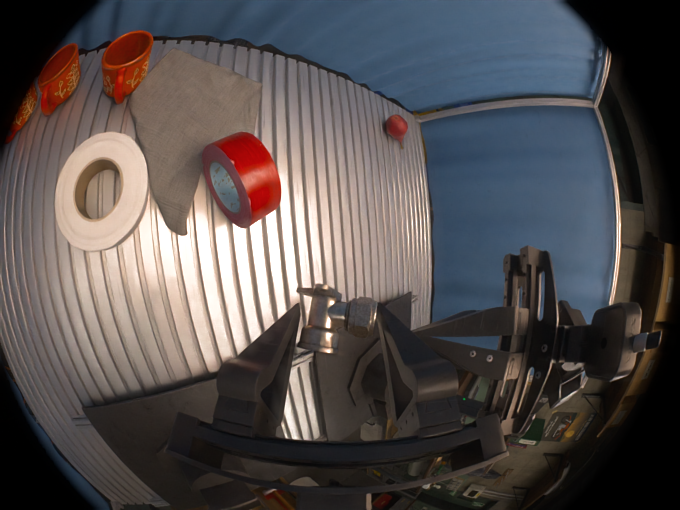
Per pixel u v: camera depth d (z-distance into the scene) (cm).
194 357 32.1
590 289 39.5
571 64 15.4
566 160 40.7
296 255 46.0
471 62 36.7
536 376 10.8
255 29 28.6
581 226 41.2
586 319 40.5
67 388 13.2
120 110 19.7
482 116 59.3
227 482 23.2
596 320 7.3
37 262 12.0
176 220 28.0
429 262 84.1
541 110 41.7
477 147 65.4
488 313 12.5
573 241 44.2
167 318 29.3
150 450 21.0
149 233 27.1
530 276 13.4
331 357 49.2
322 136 47.3
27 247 9.9
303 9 24.9
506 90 44.5
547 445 87.4
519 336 12.7
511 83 39.9
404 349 10.9
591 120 26.2
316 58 42.3
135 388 23.9
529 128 48.0
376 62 44.5
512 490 96.4
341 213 52.8
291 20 28.1
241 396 8.4
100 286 21.5
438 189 79.7
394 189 66.1
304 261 46.4
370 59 43.6
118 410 19.0
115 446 15.8
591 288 39.2
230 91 31.0
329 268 50.9
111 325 22.5
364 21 28.6
